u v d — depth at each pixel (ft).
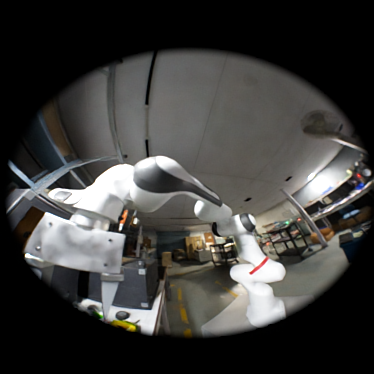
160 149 2.541
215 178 4.094
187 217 8.913
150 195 0.419
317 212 3.974
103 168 2.676
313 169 3.479
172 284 2.986
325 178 3.155
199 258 8.608
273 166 3.463
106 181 0.373
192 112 1.513
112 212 0.330
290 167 3.471
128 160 2.675
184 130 2.035
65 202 0.168
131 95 0.731
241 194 5.773
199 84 0.684
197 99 1.134
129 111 1.168
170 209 6.724
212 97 1.058
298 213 6.454
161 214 7.570
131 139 2.000
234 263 5.977
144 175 0.331
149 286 0.692
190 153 2.819
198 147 2.623
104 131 1.449
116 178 0.422
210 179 4.130
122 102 0.843
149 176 0.334
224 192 5.288
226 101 1.136
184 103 1.239
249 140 2.317
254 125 1.749
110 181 0.389
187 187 0.457
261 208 10.267
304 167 3.372
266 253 5.775
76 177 1.347
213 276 3.919
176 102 1.192
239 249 0.902
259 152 2.764
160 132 2.000
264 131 1.883
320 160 2.460
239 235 1.000
